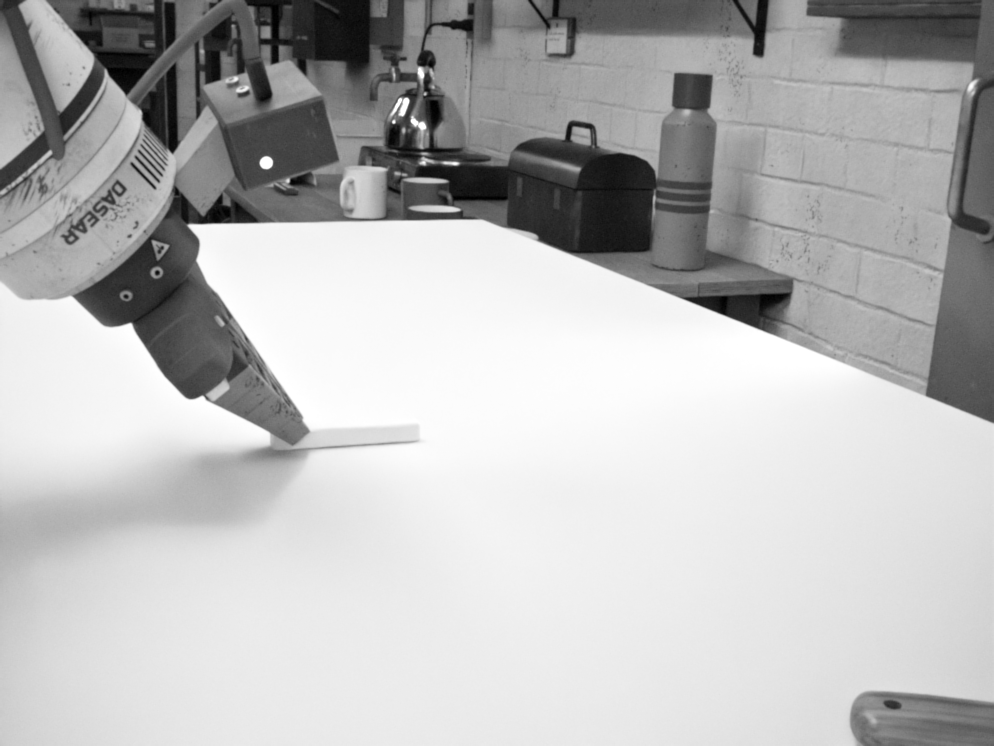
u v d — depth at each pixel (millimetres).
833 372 822
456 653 421
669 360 834
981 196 861
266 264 1115
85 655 408
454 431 662
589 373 792
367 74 4000
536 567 494
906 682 415
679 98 1792
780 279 1820
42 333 831
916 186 1567
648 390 758
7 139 456
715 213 2031
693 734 378
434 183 2052
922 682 415
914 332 1588
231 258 1137
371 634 432
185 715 375
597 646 431
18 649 410
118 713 374
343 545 507
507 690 399
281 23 5245
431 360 806
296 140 516
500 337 878
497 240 1310
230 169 531
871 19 1628
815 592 482
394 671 407
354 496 561
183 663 406
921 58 1543
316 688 394
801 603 472
